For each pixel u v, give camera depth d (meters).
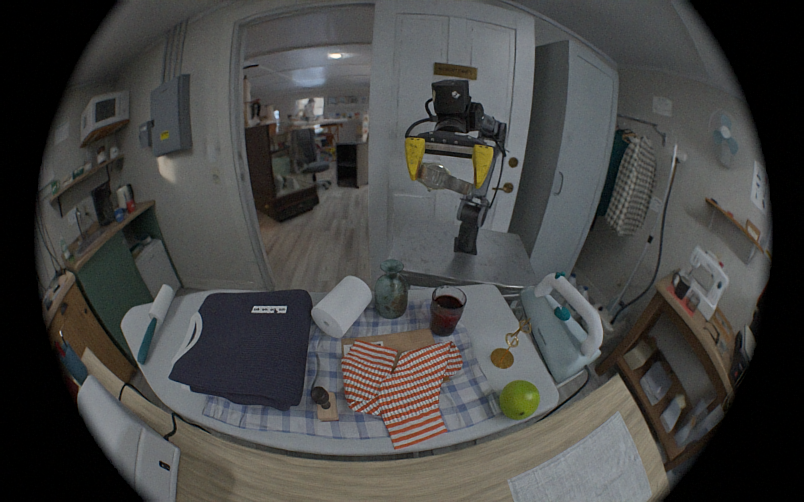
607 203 1.339
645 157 0.889
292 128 5.097
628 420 0.178
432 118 0.363
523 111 0.999
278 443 0.210
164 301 0.343
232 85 0.920
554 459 0.179
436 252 0.737
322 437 0.237
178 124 0.836
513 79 0.932
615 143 1.089
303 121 4.537
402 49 0.912
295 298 0.424
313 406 0.280
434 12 0.786
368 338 0.413
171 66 0.676
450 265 0.677
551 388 0.303
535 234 1.274
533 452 0.203
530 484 0.153
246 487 0.121
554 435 0.219
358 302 0.426
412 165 0.285
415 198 1.301
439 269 0.658
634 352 0.796
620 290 1.379
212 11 0.575
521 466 0.186
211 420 0.198
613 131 0.955
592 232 1.763
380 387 0.310
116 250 0.674
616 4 0.332
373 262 1.530
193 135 0.994
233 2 0.598
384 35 0.871
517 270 0.663
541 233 1.247
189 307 0.396
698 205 0.578
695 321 0.369
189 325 0.351
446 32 0.849
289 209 2.780
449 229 0.884
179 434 0.139
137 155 0.878
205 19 0.592
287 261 2.074
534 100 1.120
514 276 0.636
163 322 0.326
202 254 1.416
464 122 0.378
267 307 0.386
